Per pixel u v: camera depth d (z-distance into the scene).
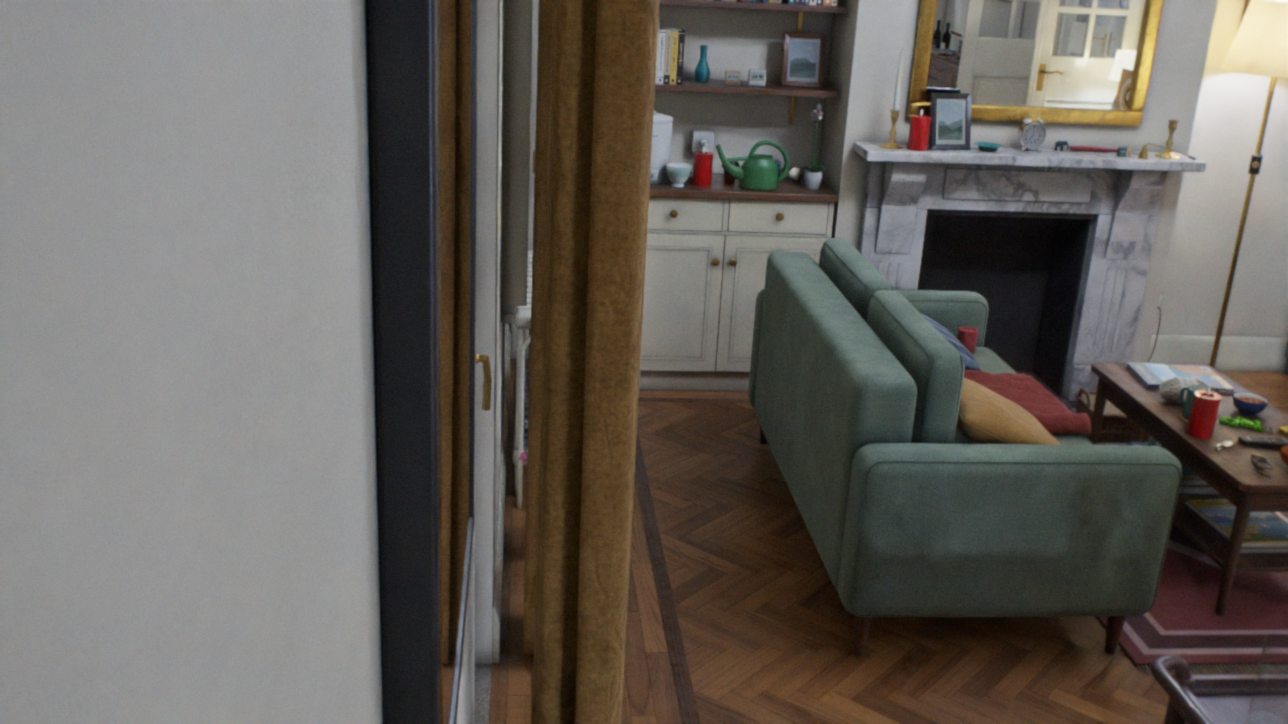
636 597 3.513
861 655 3.283
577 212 1.405
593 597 1.536
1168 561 3.866
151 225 0.193
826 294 3.794
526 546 3.090
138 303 0.187
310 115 0.336
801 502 3.688
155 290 0.196
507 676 3.117
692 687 3.111
